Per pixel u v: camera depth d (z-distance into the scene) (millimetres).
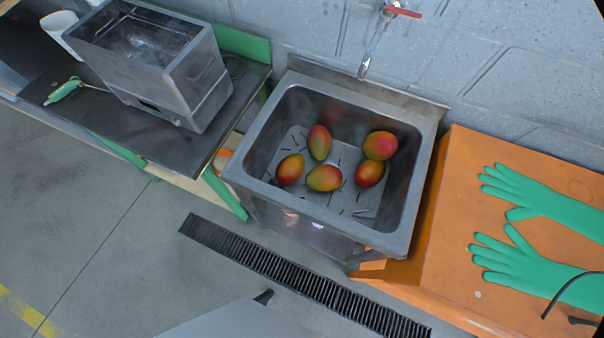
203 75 660
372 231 650
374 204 931
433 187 721
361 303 1352
